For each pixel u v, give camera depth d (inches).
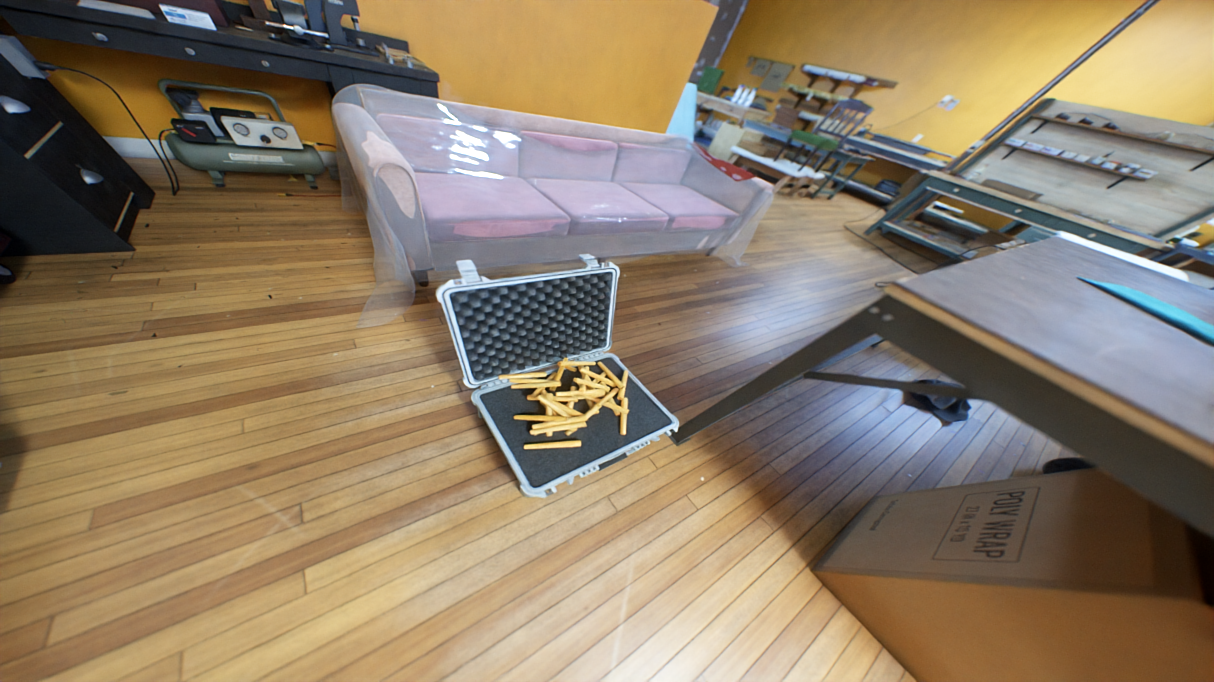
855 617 33.00
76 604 23.33
